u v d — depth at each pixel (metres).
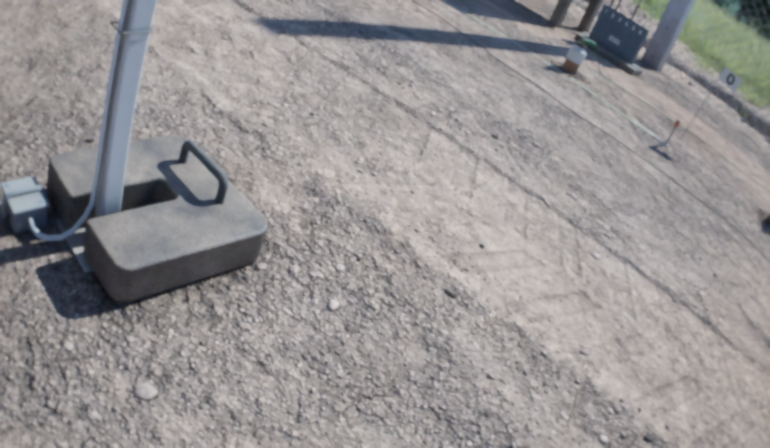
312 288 0.850
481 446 0.721
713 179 1.985
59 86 1.027
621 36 2.854
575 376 0.885
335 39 1.677
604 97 2.237
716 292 1.284
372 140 1.257
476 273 1.012
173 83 1.175
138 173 0.811
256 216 0.835
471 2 2.736
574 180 1.469
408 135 1.335
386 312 0.863
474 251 1.062
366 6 2.060
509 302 0.979
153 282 0.710
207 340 0.711
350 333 0.806
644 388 0.914
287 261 0.877
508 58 2.146
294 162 1.090
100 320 0.669
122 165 0.712
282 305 0.804
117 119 0.664
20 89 0.974
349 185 1.092
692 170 1.961
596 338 0.980
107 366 0.623
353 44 1.691
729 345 1.115
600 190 1.483
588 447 0.772
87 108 1.002
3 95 0.941
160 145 0.885
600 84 2.384
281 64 1.416
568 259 1.154
